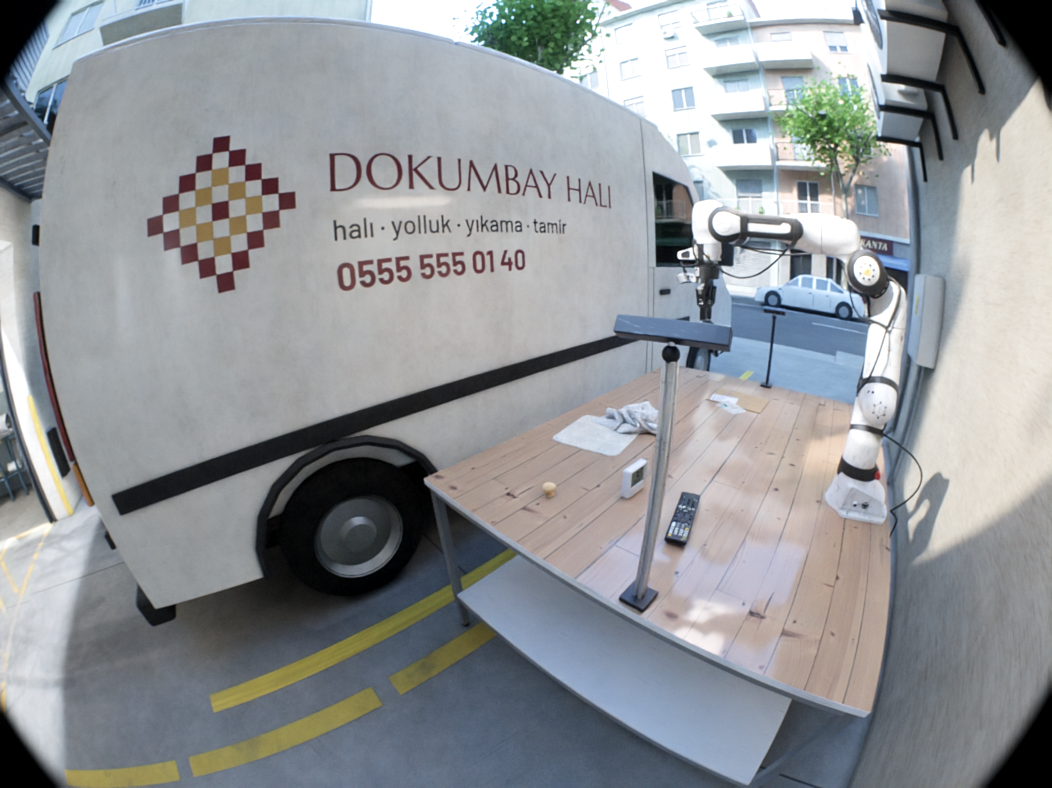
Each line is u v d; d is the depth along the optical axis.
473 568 1.747
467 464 1.242
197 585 0.952
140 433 0.781
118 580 1.205
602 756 0.823
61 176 0.344
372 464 1.470
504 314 1.730
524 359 1.879
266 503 1.129
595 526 0.909
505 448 1.337
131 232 0.633
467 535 1.990
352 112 1.021
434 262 1.426
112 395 0.691
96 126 0.378
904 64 0.529
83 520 1.578
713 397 1.666
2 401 1.289
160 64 0.452
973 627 0.303
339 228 1.136
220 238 0.863
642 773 0.736
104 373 0.659
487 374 1.724
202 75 0.594
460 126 1.326
